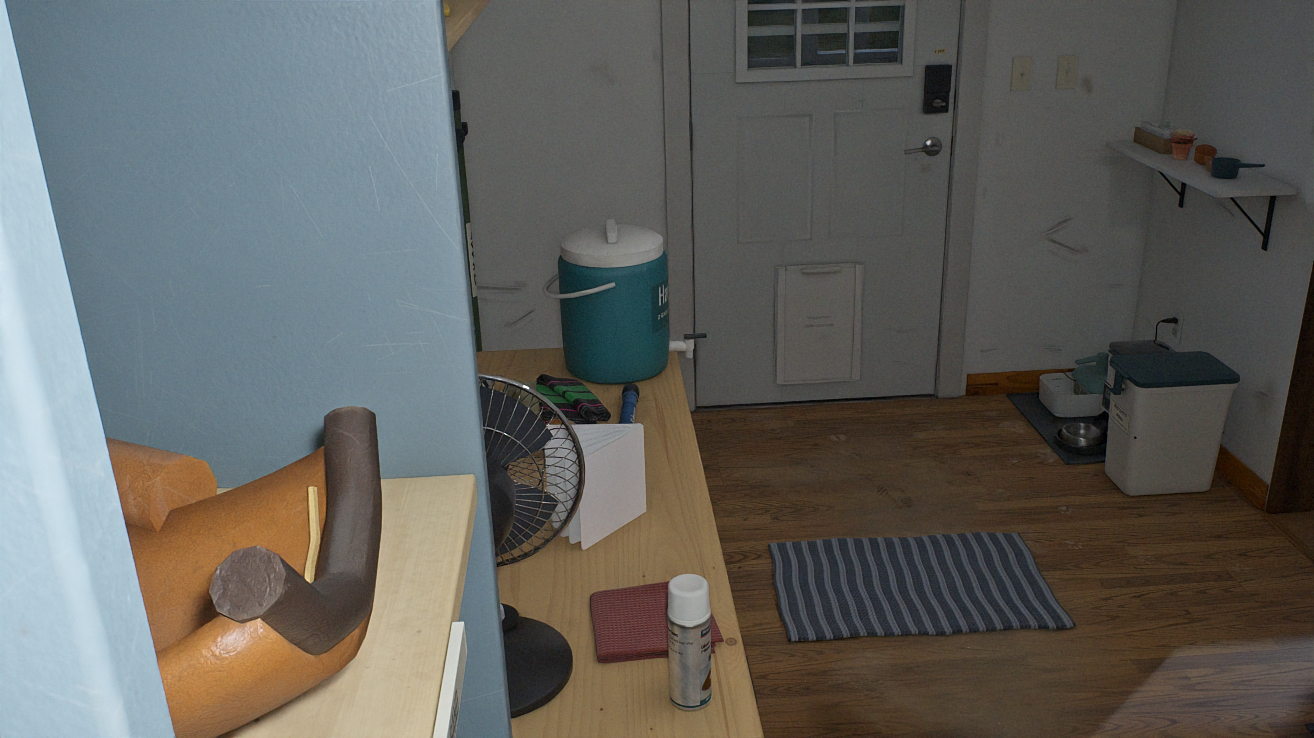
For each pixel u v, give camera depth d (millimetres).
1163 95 4016
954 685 2801
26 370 136
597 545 1763
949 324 4266
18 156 135
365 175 582
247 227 588
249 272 597
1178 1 3888
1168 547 3354
